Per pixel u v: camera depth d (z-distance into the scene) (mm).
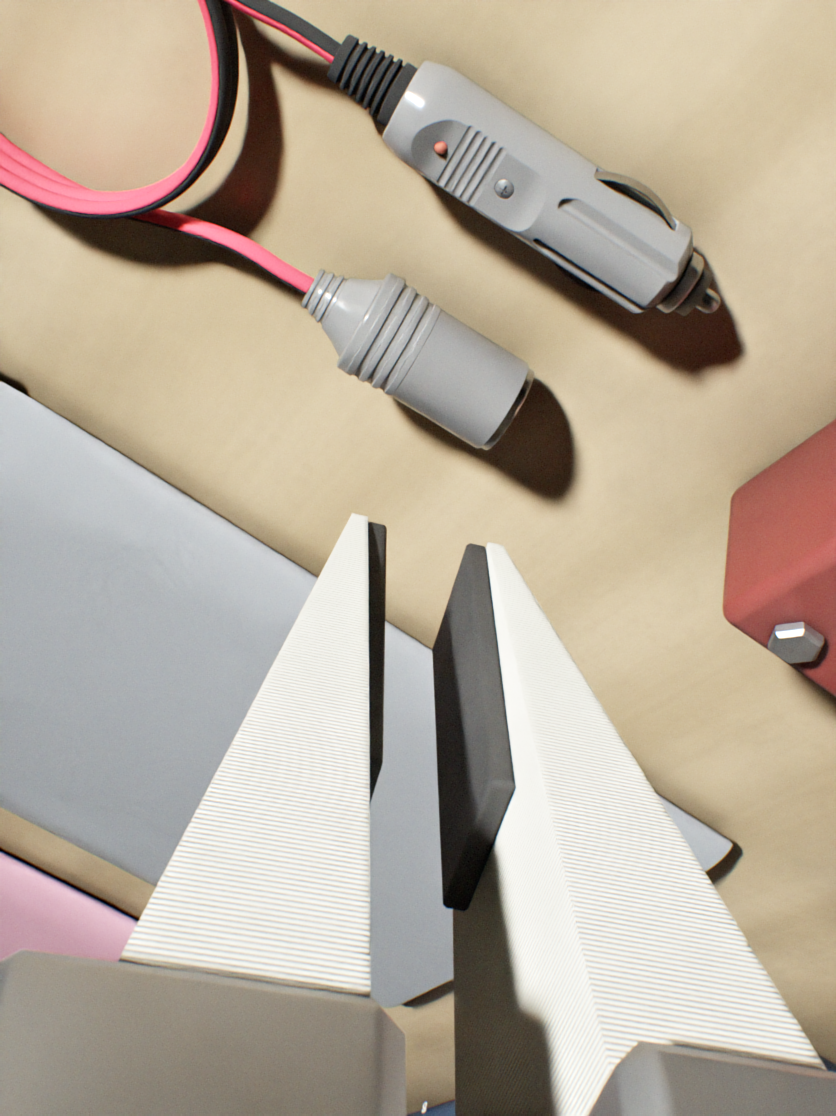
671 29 216
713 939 65
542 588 331
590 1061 57
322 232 265
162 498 329
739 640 326
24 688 411
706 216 239
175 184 250
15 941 588
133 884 543
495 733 84
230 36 230
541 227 227
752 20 211
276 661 79
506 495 308
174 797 442
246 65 241
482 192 228
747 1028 59
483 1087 74
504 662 91
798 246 239
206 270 280
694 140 229
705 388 269
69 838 489
